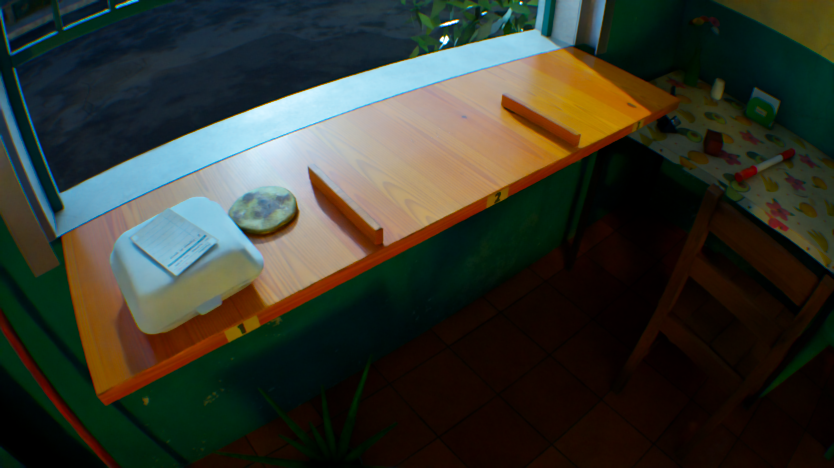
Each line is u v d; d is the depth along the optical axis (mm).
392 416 1520
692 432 1463
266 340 1251
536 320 1832
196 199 680
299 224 759
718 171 1301
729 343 1208
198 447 1297
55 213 754
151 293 546
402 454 1421
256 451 1383
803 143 1516
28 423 810
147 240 609
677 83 1754
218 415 1282
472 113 1034
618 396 1586
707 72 1803
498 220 1674
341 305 1379
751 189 1247
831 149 1462
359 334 1518
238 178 842
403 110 1032
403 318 1632
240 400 1312
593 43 1386
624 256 2101
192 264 585
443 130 977
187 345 579
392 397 1572
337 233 748
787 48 1452
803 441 1374
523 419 1525
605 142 1010
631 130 1067
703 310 1299
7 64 544
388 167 878
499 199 858
